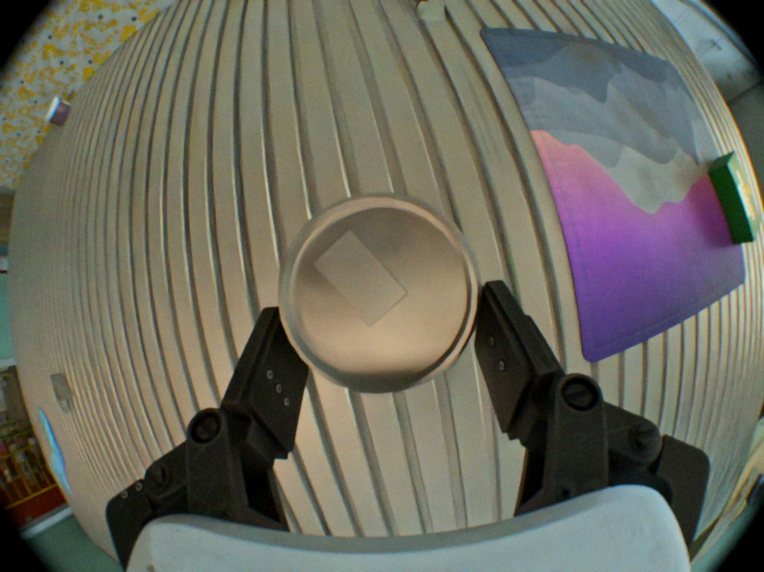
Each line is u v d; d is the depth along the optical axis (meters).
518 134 0.186
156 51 0.235
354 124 0.200
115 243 0.232
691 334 0.164
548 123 0.182
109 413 0.237
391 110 0.197
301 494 0.205
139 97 0.233
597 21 0.168
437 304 0.077
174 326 0.221
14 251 0.315
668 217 0.168
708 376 0.159
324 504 0.203
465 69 0.190
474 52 0.189
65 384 0.248
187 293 0.216
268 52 0.211
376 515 0.198
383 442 0.197
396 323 0.078
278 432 0.069
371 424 0.198
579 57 0.175
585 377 0.052
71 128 0.266
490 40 0.185
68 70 0.202
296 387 0.089
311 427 0.203
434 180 0.194
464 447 0.191
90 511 0.279
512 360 0.063
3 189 0.268
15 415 2.126
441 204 0.194
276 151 0.207
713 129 0.148
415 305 0.077
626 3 0.155
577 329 0.182
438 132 0.193
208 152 0.220
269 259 0.207
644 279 0.172
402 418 0.208
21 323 0.302
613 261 0.177
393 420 0.197
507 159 0.187
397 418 0.199
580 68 0.175
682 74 0.151
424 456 0.194
